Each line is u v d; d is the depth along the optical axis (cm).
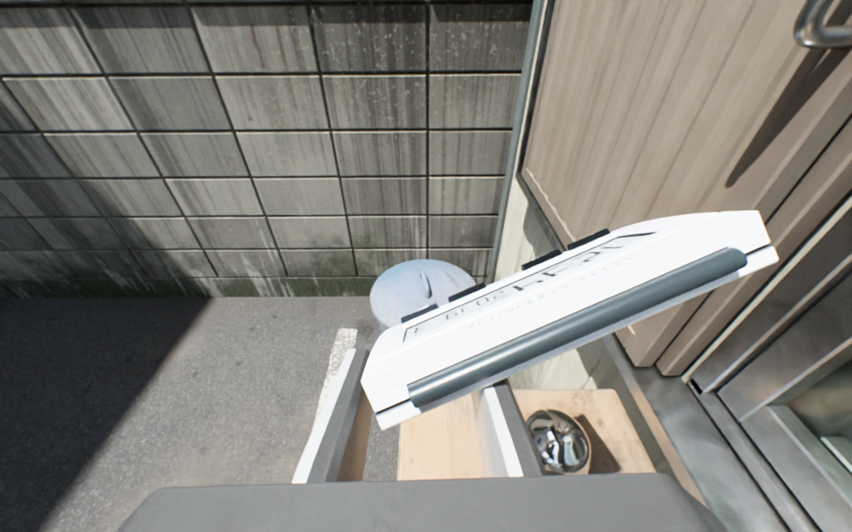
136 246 166.2
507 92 120.4
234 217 155.5
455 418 40.3
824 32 19.2
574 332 8.6
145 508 5.2
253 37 109.4
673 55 34.8
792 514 27.7
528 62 97.2
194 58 113.4
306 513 5.1
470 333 9.3
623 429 39.1
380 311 113.1
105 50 111.8
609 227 46.2
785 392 29.3
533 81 76.1
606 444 37.8
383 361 10.0
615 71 45.4
